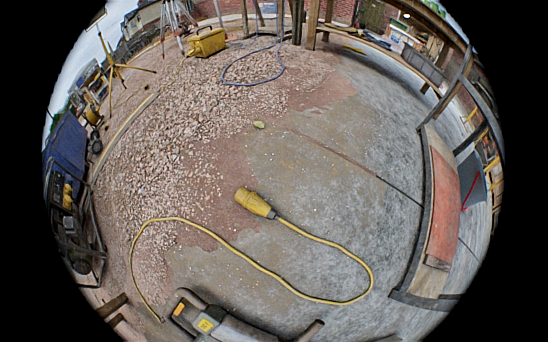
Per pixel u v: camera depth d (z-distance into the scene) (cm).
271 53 90.8
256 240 36.1
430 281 14.3
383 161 46.4
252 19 213.0
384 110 60.5
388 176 43.5
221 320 18.9
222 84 70.6
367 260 31.1
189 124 56.4
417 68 52.4
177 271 29.9
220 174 44.9
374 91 68.7
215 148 49.6
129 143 54.6
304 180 43.9
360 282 27.8
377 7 212.4
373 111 59.4
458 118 78.9
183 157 48.7
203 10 395.0
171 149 51.3
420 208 36.0
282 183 43.7
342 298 26.0
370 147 49.3
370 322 18.0
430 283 13.8
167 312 17.1
